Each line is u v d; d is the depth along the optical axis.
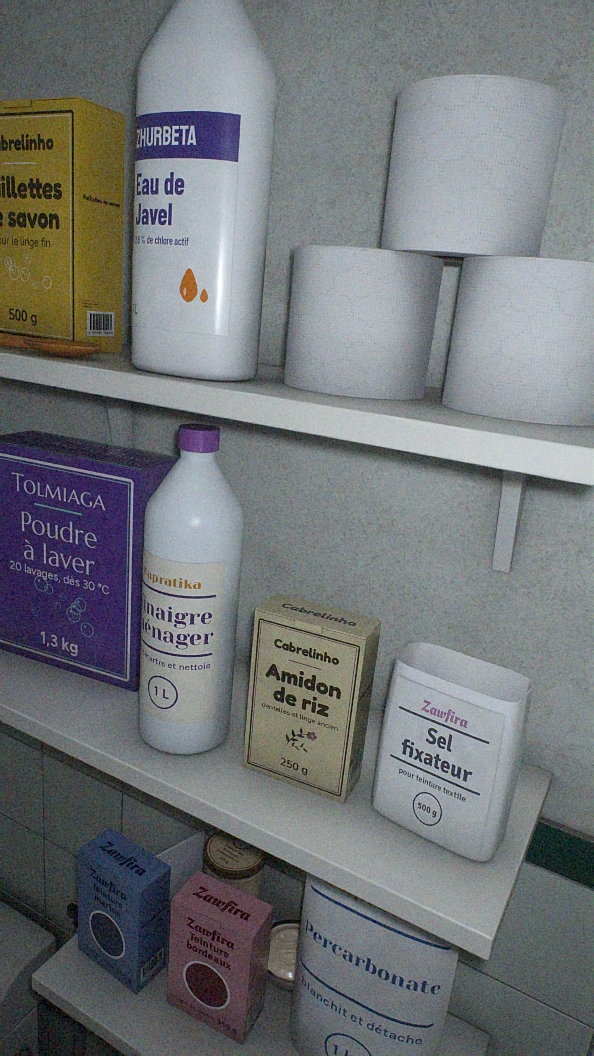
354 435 0.442
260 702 0.601
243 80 0.458
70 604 0.730
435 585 0.676
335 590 0.731
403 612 0.699
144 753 0.631
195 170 0.474
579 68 0.528
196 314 0.500
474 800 0.525
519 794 0.624
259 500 0.751
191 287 0.496
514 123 0.427
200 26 0.455
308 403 0.453
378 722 0.714
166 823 0.925
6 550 0.745
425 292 0.495
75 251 0.613
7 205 0.639
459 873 0.528
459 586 0.664
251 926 0.688
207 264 0.489
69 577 0.721
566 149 0.543
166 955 0.788
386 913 0.641
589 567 0.604
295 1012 0.712
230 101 0.460
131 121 0.724
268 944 0.723
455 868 0.533
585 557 0.604
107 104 0.733
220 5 0.458
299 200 0.656
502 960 0.724
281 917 0.862
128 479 0.664
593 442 0.398
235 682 0.763
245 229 0.489
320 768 0.592
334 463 0.699
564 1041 0.710
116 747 0.636
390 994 0.643
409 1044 0.648
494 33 0.549
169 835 0.928
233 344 0.509
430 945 0.628
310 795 0.598
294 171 0.652
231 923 0.689
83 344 0.605
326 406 0.447
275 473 0.734
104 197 0.623
